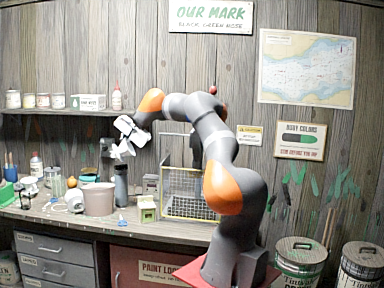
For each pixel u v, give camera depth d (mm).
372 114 1854
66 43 2175
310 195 2103
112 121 2267
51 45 2203
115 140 2303
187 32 1983
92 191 1815
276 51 1892
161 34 2021
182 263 1772
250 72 1969
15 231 1962
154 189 2057
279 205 2172
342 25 1743
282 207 2169
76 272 1939
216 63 2099
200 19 1928
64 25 2147
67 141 2391
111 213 1902
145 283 1867
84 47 2156
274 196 2160
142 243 1785
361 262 1699
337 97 1881
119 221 1805
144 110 1743
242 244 1220
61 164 2459
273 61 1915
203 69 2030
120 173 1920
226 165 1211
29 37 2220
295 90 1934
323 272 2091
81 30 2125
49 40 2195
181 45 2015
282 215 2185
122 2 2010
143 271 1845
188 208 1940
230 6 1863
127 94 2188
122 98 2203
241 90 2015
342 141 1952
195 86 2073
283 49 1878
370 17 1679
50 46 2206
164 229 1743
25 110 2172
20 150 2511
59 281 1997
